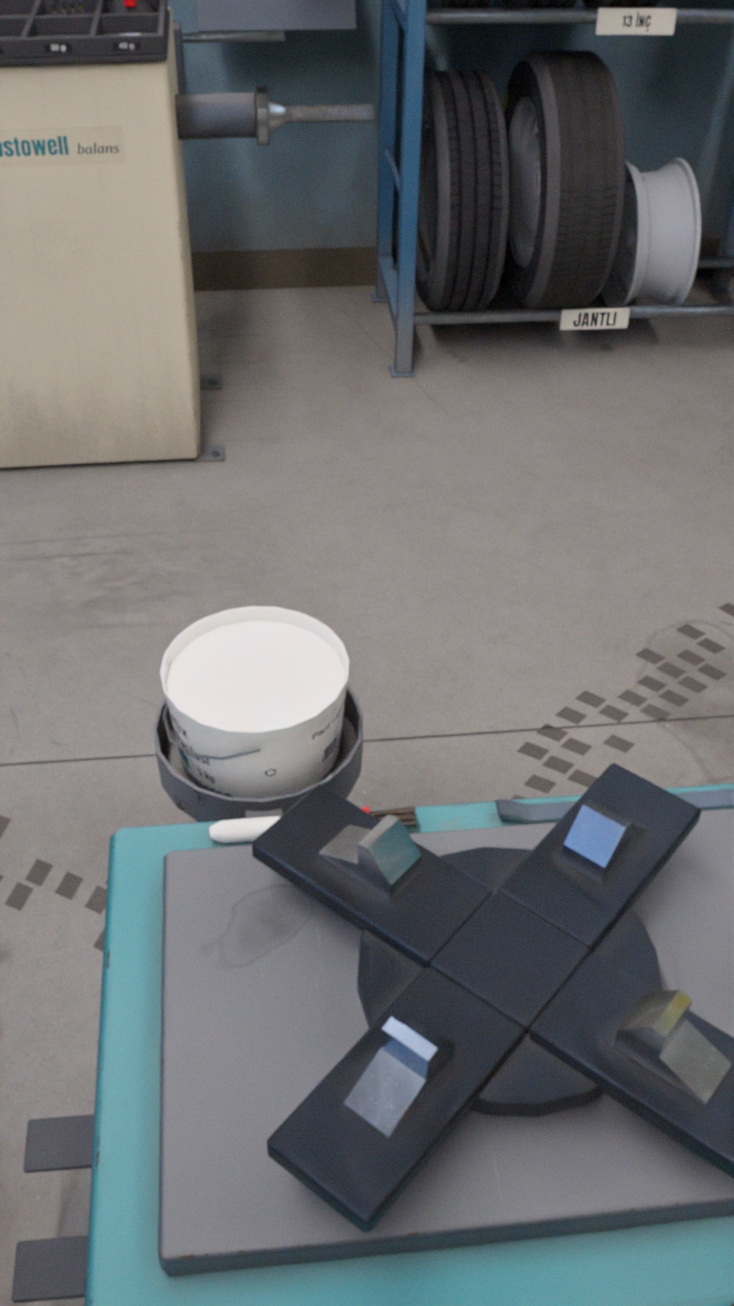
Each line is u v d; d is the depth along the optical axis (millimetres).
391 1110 919
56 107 2315
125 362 2682
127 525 2684
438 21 2684
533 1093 958
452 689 2311
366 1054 967
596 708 2280
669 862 1200
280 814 1304
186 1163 963
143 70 2289
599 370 3248
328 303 3514
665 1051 946
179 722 1298
